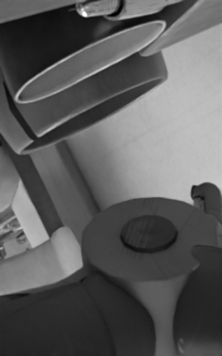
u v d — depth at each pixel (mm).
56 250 994
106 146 1082
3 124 687
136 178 1047
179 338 82
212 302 80
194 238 86
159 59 692
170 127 926
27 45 517
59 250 991
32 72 518
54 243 993
